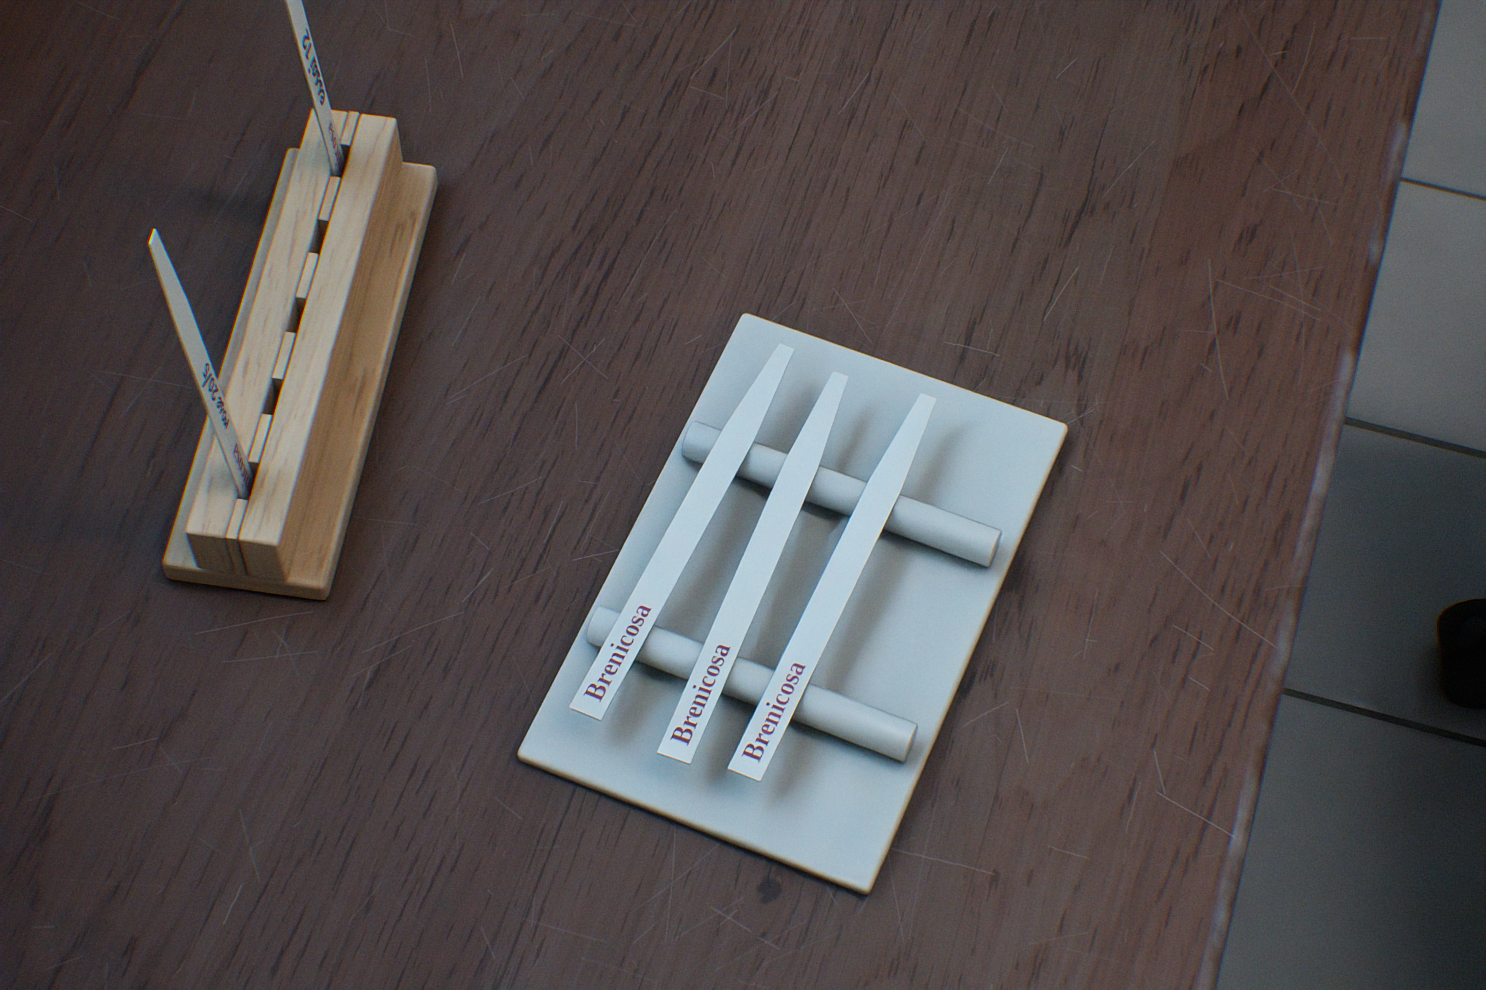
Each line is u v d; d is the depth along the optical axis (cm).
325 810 80.4
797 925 78.6
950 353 88.7
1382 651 168.3
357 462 85.4
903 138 93.2
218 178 92.1
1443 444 176.1
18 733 81.6
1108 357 88.6
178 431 87.0
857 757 80.8
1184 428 87.3
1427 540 172.3
